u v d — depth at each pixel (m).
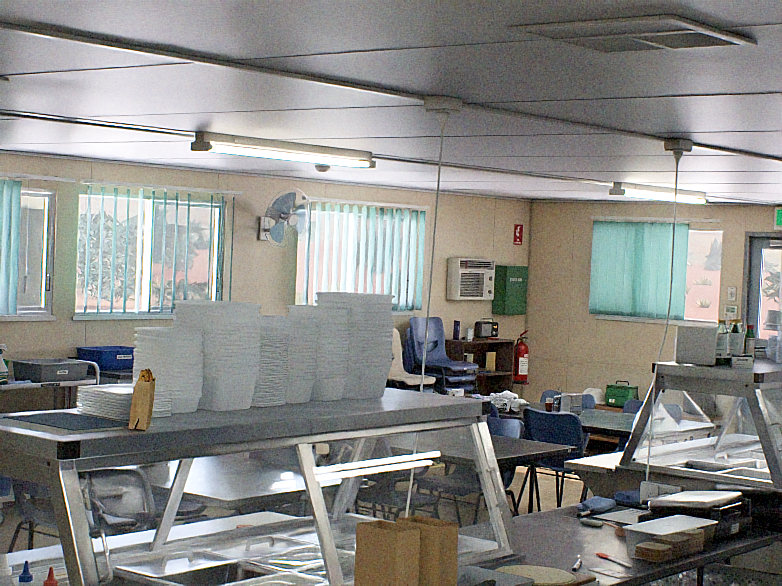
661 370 6.198
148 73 4.585
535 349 14.090
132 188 10.239
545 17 3.155
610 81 4.271
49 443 3.268
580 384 13.768
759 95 4.457
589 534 5.622
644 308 13.237
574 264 13.811
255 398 4.053
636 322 13.388
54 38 3.728
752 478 5.968
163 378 3.815
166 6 3.231
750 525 5.792
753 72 3.926
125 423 3.563
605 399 13.203
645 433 6.279
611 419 9.592
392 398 4.446
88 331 10.007
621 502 6.320
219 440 3.612
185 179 10.622
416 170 9.722
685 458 6.638
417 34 3.490
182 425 3.595
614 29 3.226
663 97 4.607
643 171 8.679
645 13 3.046
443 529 3.681
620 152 7.183
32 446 3.308
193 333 3.840
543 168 8.848
